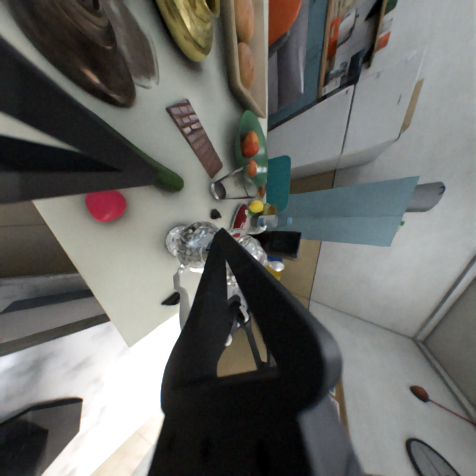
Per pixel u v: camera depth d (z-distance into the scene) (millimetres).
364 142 1059
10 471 168
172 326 411
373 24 1148
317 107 1185
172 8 175
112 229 186
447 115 1054
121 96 164
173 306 293
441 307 1374
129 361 317
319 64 1094
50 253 486
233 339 1781
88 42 119
